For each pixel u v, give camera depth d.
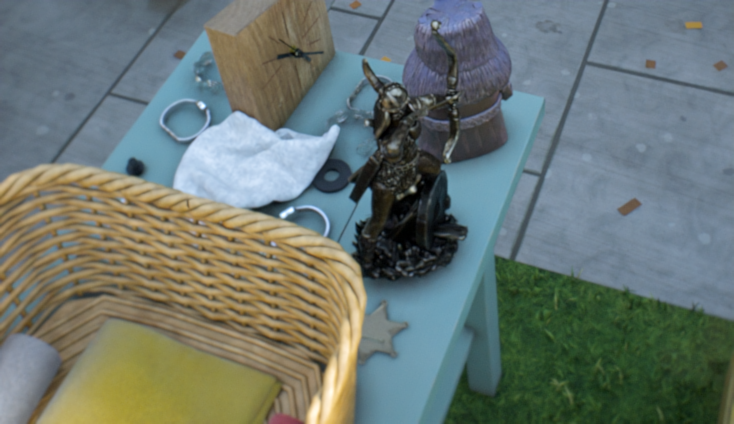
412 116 0.895
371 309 1.005
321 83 1.231
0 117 2.069
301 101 1.212
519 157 1.131
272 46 1.116
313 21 1.190
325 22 1.219
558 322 1.661
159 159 1.160
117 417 0.908
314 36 1.202
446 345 0.972
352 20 2.215
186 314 1.003
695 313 1.658
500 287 1.714
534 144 1.932
